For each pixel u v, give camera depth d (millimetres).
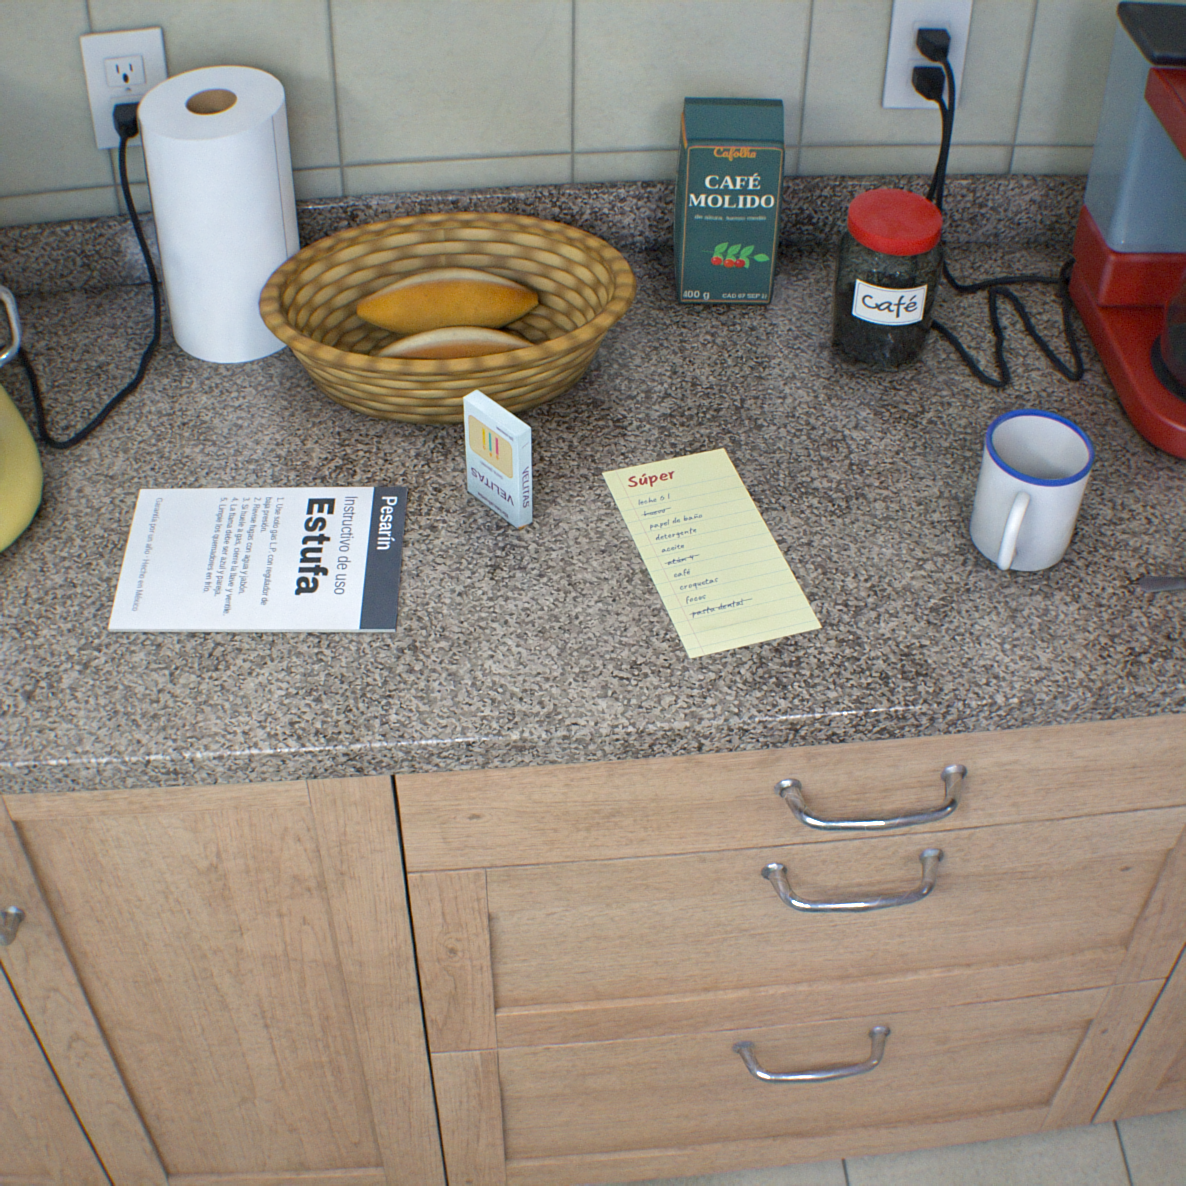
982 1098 1779
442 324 1460
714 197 1460
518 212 1553
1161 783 1378
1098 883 1491
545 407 1447
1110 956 1574
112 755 1195
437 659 1259
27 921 1370
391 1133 1684
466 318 1461
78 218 1523
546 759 1233
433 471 1393
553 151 1528
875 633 1280
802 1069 1679
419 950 1442
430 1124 1676
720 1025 1581
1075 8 1456
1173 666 1259
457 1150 1723
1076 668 1257
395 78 1458
